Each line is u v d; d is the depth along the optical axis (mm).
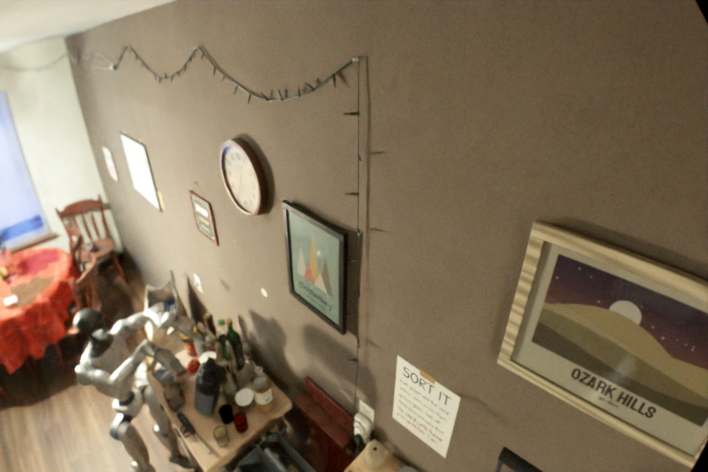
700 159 419
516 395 787
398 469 1221
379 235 930
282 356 1688
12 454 2091
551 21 500
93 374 1442
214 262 1916
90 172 3736
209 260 1964
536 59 536
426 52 666
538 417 761
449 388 939
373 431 1316
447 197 745
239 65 1119
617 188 514
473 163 678
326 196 1032
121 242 4147
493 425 869
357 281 1038
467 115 653
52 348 3021
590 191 545
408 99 730
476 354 833
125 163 2670
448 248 788
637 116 463
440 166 731
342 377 1338
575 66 500
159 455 2246
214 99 1309
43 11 929
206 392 1447
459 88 645
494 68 588
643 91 447
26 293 2495
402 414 1137
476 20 579
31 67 3007
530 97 563
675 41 394
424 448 1119
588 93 500
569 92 519
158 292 2423
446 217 764
